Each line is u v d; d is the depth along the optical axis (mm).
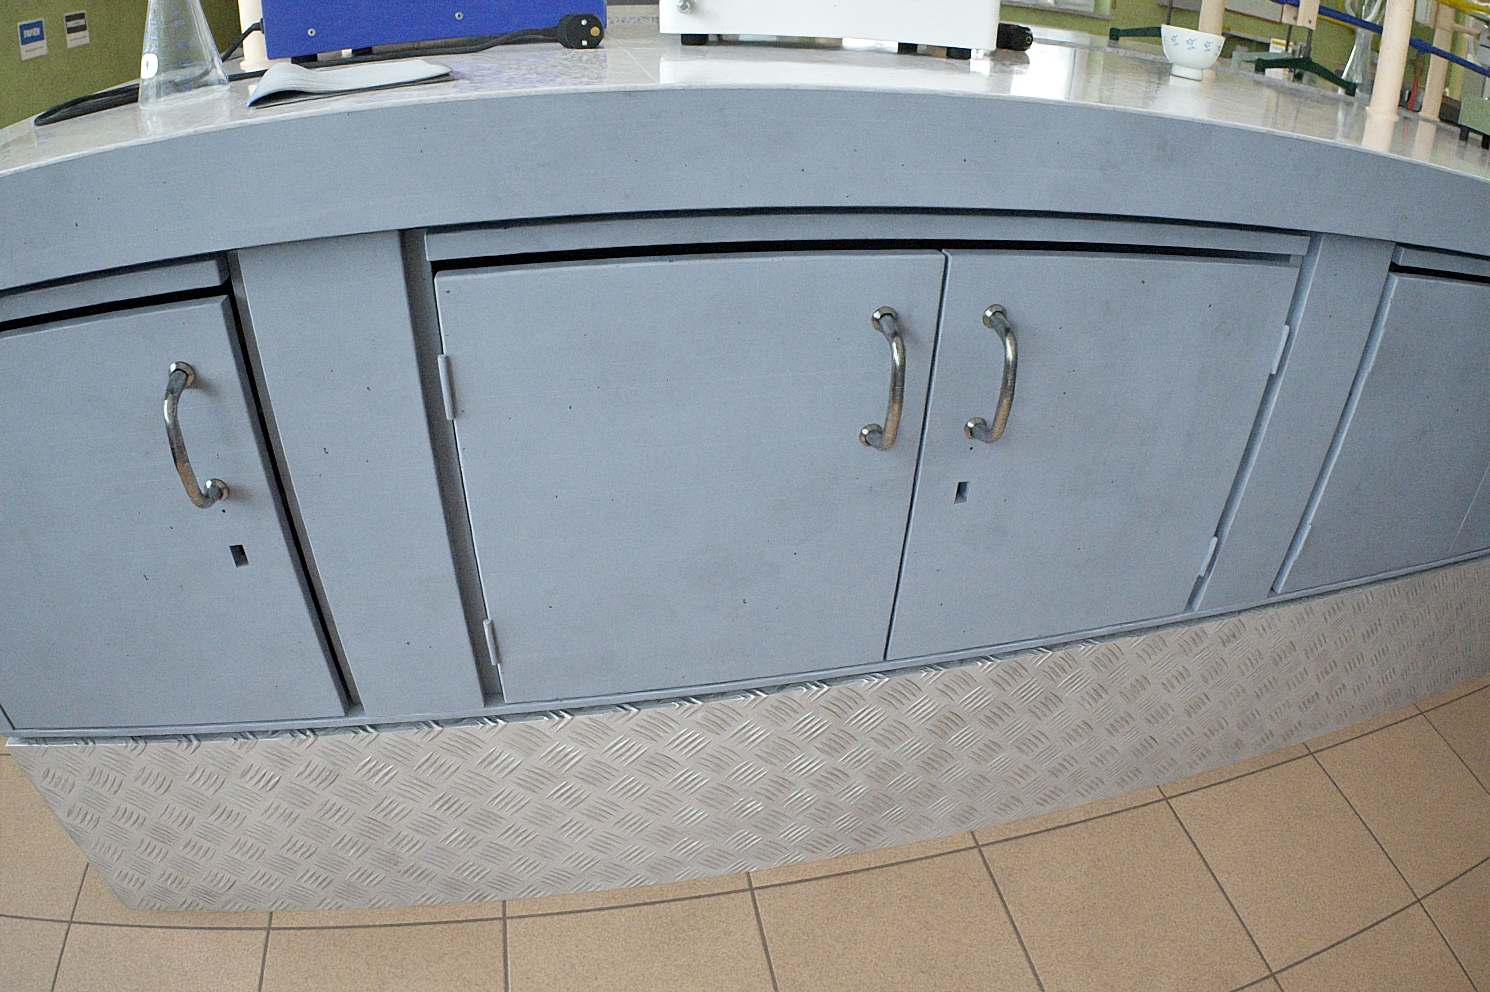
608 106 497
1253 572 896
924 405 689
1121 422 737
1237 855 1003
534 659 761
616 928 945
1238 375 733
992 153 555
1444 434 847
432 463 636
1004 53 934
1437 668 1168
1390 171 609
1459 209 643
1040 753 996
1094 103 545
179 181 462
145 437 574
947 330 654
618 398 636
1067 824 1067
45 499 580
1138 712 996
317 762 788
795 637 804
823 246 1141
